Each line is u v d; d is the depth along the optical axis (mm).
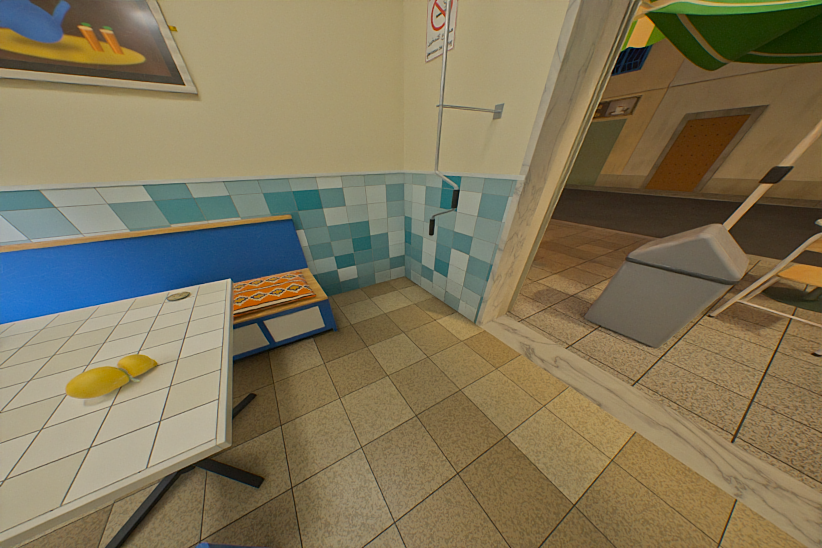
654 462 834
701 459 840
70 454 359
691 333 1431
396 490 775
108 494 317
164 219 1133
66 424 401
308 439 921
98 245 1048
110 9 768
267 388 1131
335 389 1120
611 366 1216
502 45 836
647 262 1190
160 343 577
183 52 892
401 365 1244
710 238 1005
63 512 300
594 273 2181
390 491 773
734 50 1547
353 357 1300
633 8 756
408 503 745
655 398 1053
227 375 489
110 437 381
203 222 1215
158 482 804
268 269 1489
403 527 697
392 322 1573
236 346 1175
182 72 903
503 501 746
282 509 737
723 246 1021
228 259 1342
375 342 1403
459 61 992
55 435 385
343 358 1294
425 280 1899
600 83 851
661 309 1223
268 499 759
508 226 1074
